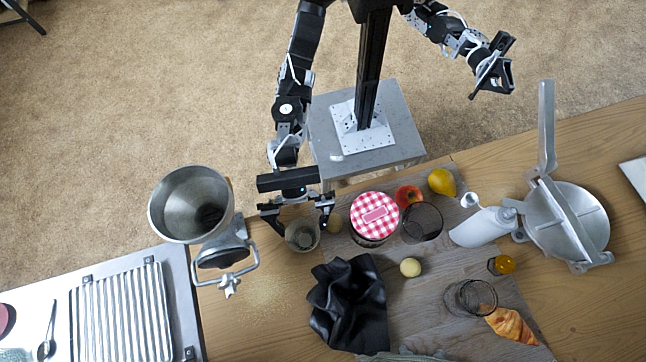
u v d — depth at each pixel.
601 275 0.797
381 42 0.969
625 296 0.778
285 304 0.788
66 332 0.775
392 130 1.418
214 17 2.314
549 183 0.825
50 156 1.939
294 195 0.708
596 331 0.753
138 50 2.219
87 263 1.706
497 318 0.736
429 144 1.916
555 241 0.781
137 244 1.737
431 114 1.989
